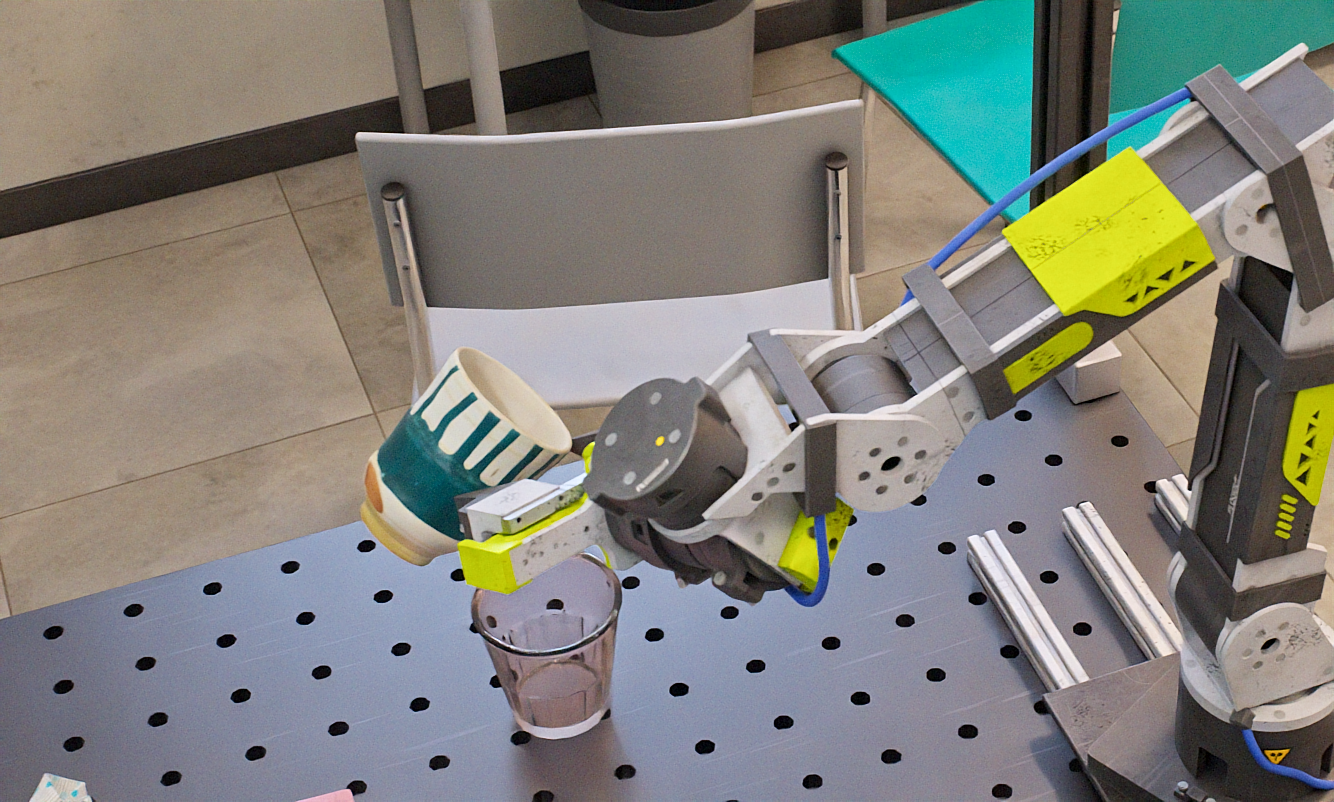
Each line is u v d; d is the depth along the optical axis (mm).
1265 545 1285
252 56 3276
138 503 2854
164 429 2957
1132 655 1547
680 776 1474
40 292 3173
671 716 1511
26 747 1498
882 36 2811
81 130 3234
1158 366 3028
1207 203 1138
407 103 3316
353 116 3380
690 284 2165
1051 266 1150
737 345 2368
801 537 1156
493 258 2120
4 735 1506
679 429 1106
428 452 1267
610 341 2375
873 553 1622
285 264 3213
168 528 2821
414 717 1514
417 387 2241
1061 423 1723
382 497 1274
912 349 1157
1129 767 1421
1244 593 1304
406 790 1468
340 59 3333
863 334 1174
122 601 1596
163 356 3067
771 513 1151
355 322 3116
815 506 1123
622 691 1528
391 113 3403
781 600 1589
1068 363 1150
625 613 1582
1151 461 1690
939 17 2843
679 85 3241
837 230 2123
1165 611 1577
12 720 1516
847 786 1466
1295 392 1226
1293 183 1138
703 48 3215
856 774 1473
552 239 2108
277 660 1553
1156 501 1652
